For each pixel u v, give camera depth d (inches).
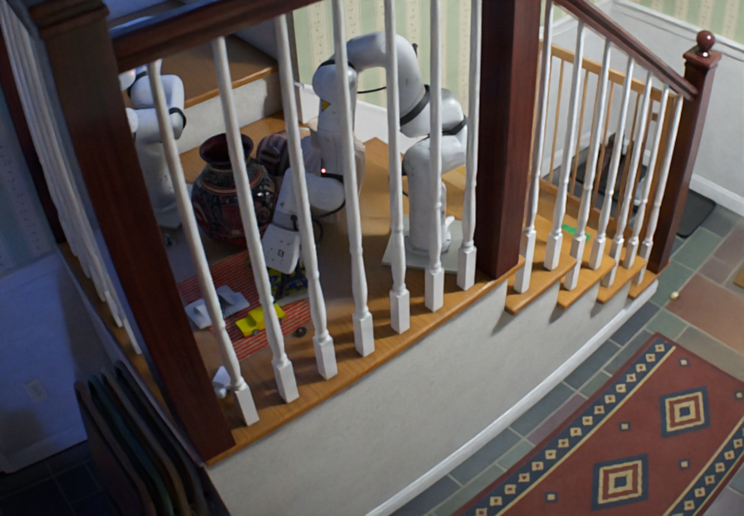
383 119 105.21
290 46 91.32
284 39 42.27
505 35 55.59
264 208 70.34
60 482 79.83
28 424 80.24
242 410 52.19
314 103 94.99
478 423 85.49
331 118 62.70
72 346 81.98
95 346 84.66
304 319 64.48
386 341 62.12
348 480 69.16
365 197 80.99
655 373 97.28
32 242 73.41
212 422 48.55
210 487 58.66
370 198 80.80
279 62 43.06
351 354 60.81
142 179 37.30
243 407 52.11
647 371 97.87
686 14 125.32
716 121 127.76
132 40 34.79
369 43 63.62
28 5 29.28
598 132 74.28
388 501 78.23
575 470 83.56
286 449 58.85
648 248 101.32
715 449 82.50
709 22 121.78
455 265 69.94
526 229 72.00
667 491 77.78
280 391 55.89
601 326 101.87
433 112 54.43
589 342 100.67
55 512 74.78
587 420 91.13
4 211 69.61
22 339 76.09
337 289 68.22
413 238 71.59
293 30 89.23
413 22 102.68
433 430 77.24
